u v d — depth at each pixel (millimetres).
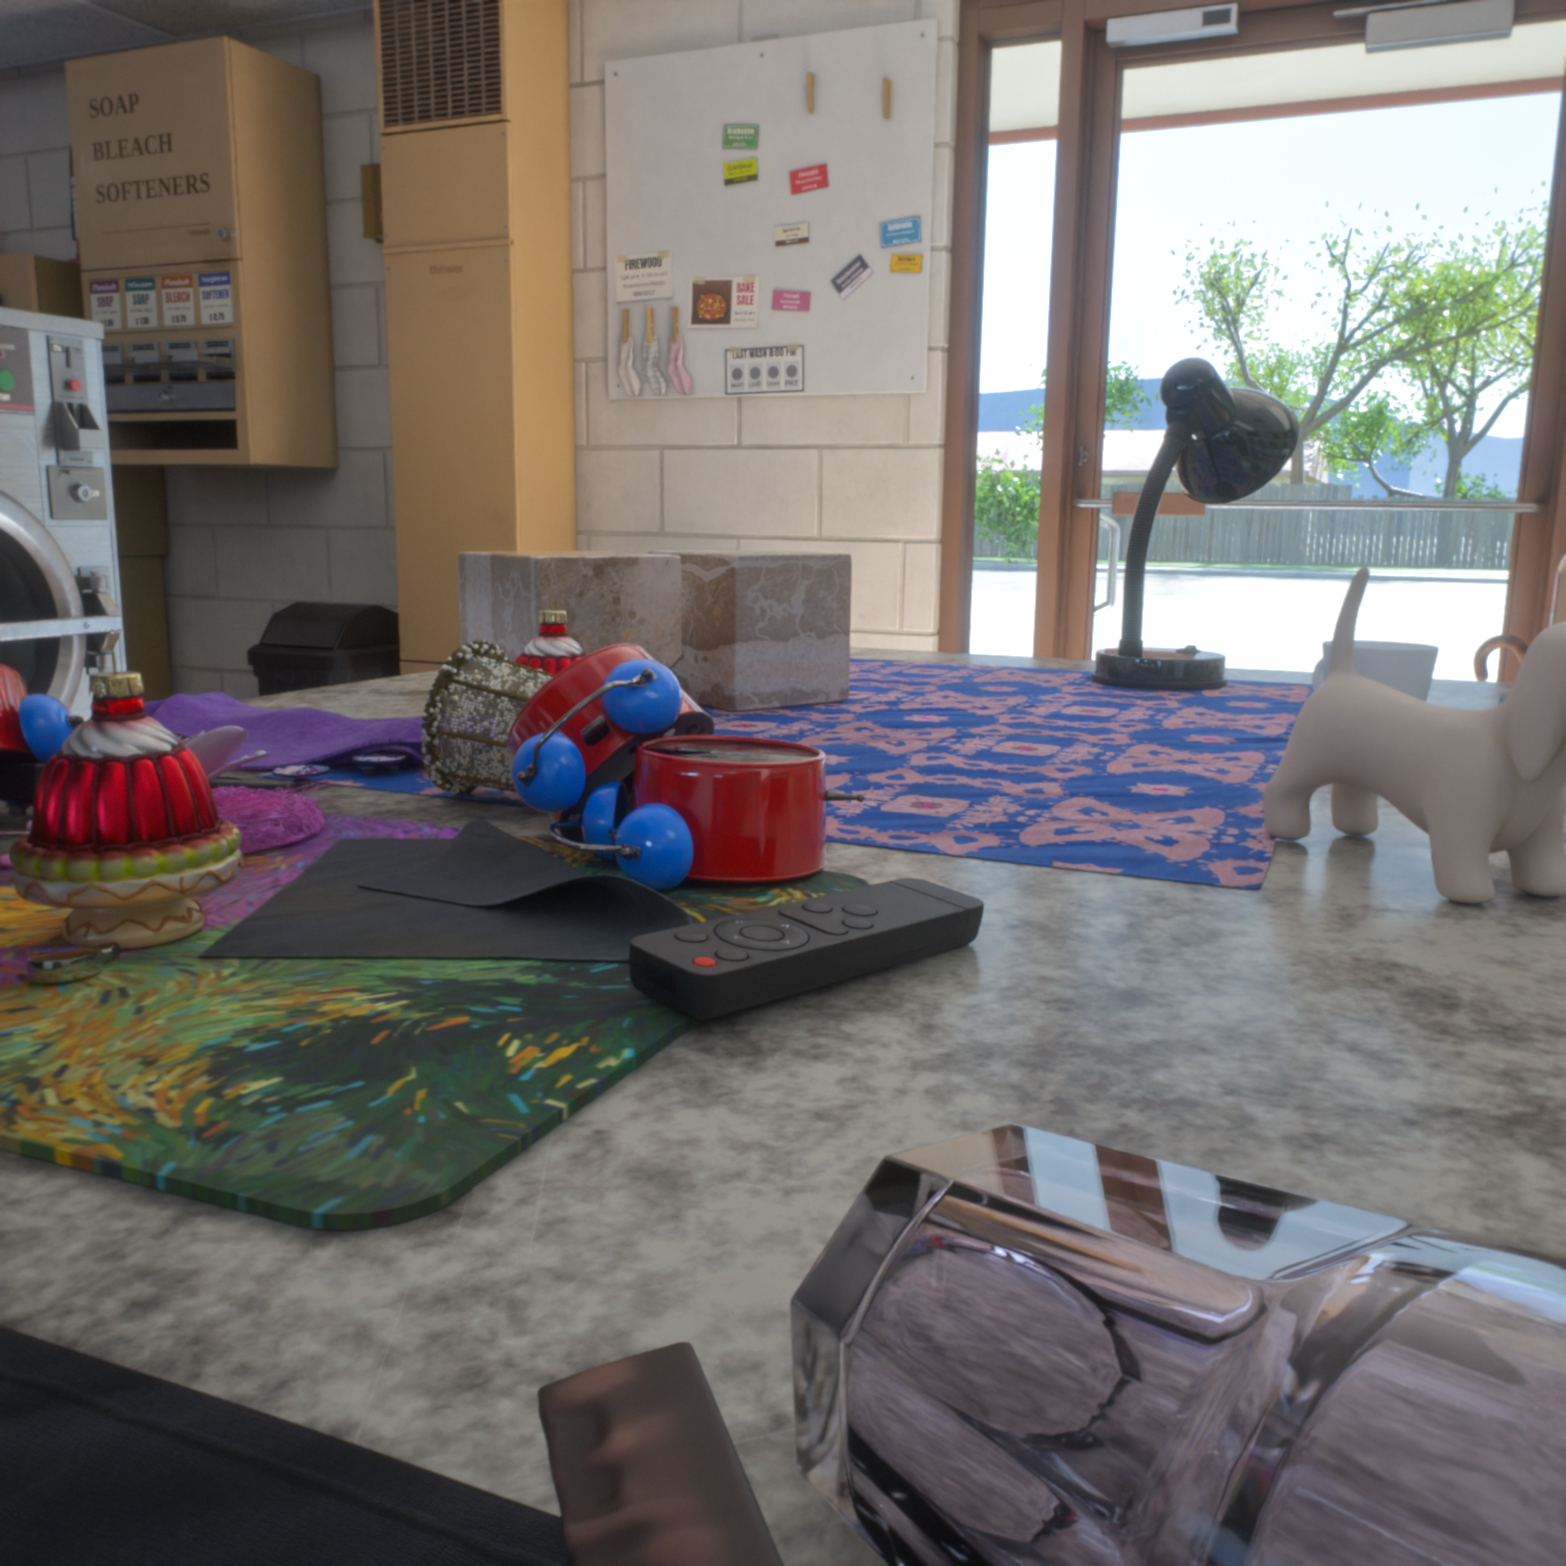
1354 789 711
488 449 3165
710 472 3228
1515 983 494
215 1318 278
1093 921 562
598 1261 301
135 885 476
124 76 3327
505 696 737
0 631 1970
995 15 2848
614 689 612
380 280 3504
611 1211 323
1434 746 611
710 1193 332
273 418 3429
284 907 545
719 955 442
